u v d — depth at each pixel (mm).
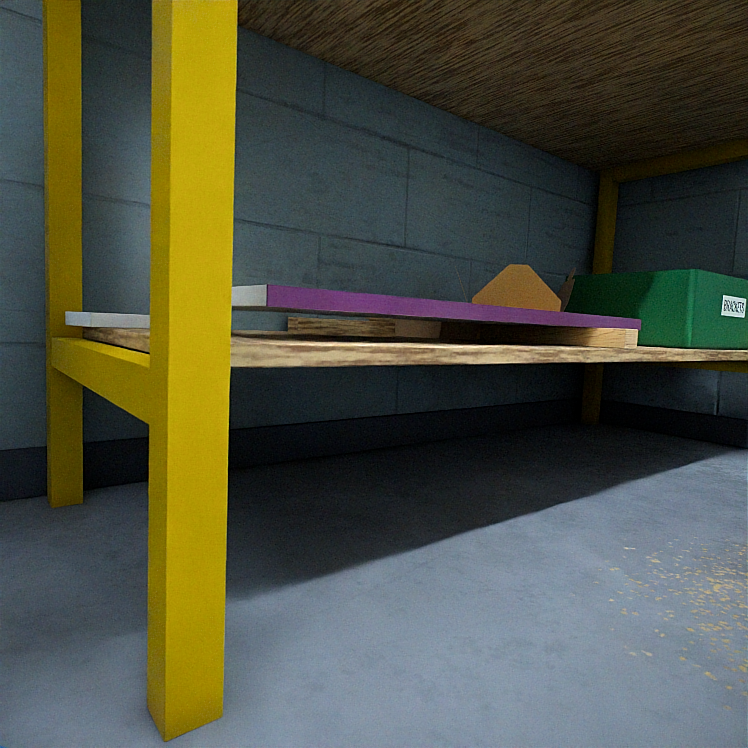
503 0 800
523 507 833
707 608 544
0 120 719
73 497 756
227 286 338
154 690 356
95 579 548
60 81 698
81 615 481
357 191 1091
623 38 888
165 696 339
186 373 327
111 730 350
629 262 1607
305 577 572
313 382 1070
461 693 400
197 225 322
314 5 834
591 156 1479
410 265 1200
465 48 941
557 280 1561
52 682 393
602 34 879
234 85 328
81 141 720
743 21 826
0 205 728
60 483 744
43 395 781
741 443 1380
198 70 314
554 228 1526
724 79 1011
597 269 1604
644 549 689
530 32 882
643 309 1060
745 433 1372
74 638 447
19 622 466
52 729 348
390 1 815
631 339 756
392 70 1034
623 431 1545
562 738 360
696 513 841
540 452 1224
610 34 878
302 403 1059
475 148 1293
